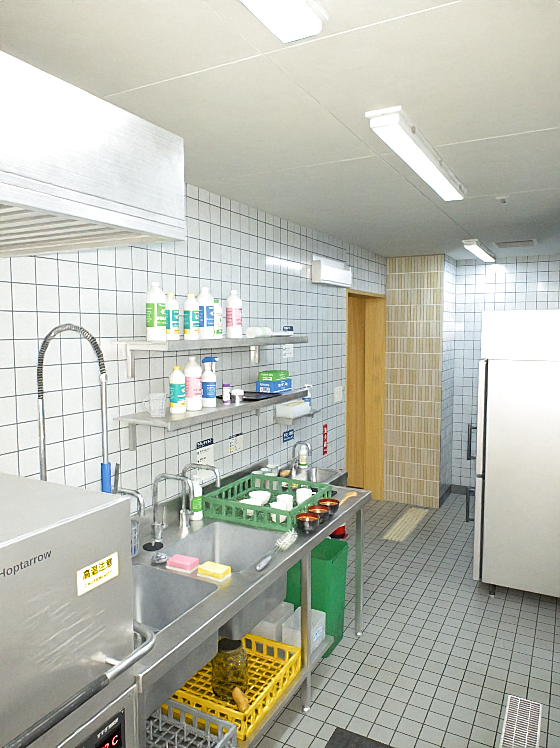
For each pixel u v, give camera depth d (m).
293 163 2.373
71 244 1.585
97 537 1.354
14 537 1.171
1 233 1.446
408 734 2.434
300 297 3.850
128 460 2.408
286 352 3.686
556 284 5.362
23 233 1.460
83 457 2.185
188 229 2.720
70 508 1.359
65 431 2.103
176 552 2.434
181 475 2.611
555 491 3.403
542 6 1.215
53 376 2.045
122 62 1.468
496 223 3.751
